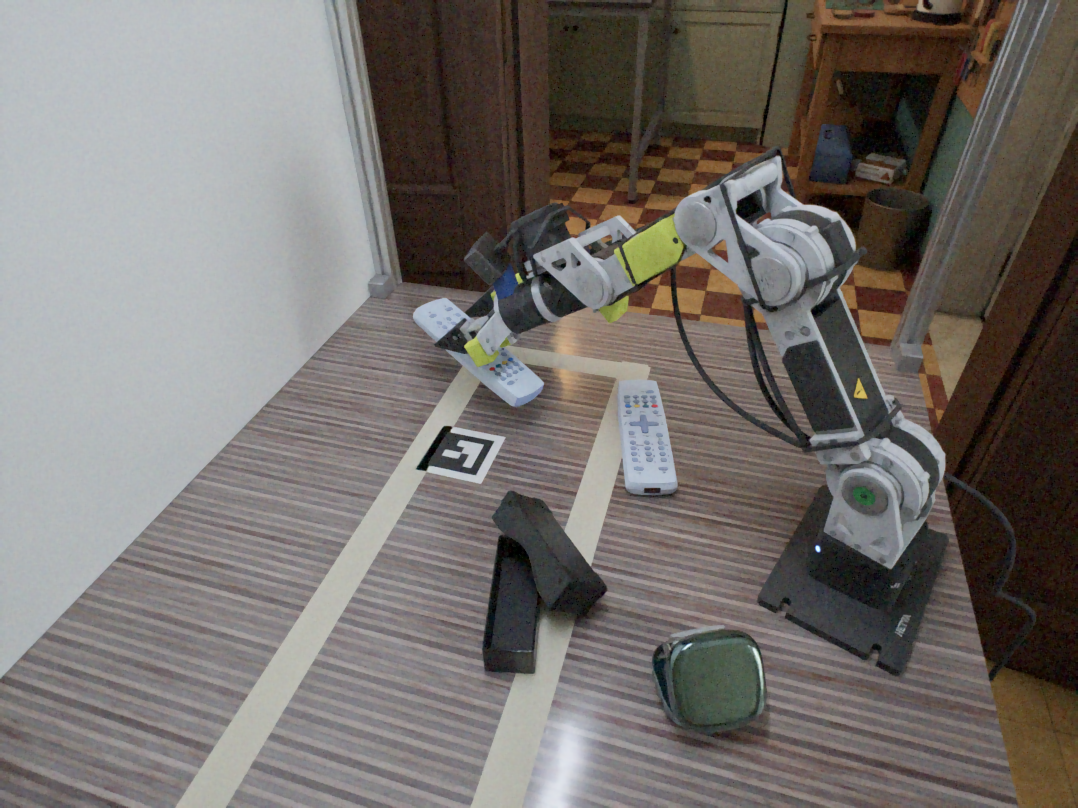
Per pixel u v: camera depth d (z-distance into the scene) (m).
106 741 0.545
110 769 0.528
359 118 0.945
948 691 0.562
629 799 0.503
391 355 0.966
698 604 0.633
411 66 1.072
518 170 1.249
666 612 0.627
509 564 0.670
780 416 0.612
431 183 1.194
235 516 0.732
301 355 0.942
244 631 0.621
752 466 0.774
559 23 4.084
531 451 0.802
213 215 0.741
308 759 0.531
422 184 1.194
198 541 0.706
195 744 0.542
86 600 0.652
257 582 0.664
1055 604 1.342
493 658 0.569
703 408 0.857
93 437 0.640
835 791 0.504
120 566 0.683
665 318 1.027
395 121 1.127
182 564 0.683
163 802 0.509
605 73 4.175
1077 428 1.123
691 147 4.182
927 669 0.577
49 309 0.577
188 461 0.765
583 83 4.253
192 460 0.771
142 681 0.585
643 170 3.892
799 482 0.753
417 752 0.533
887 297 2.724
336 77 0.914
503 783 0.514
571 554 0.629
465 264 1.278
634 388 0.856
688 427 0.829
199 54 0.686
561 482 0.761
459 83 1.075
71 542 0.636
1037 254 1.192
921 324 0.893
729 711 0.515
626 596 0.641
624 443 0.776
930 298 0.870
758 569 0.662
